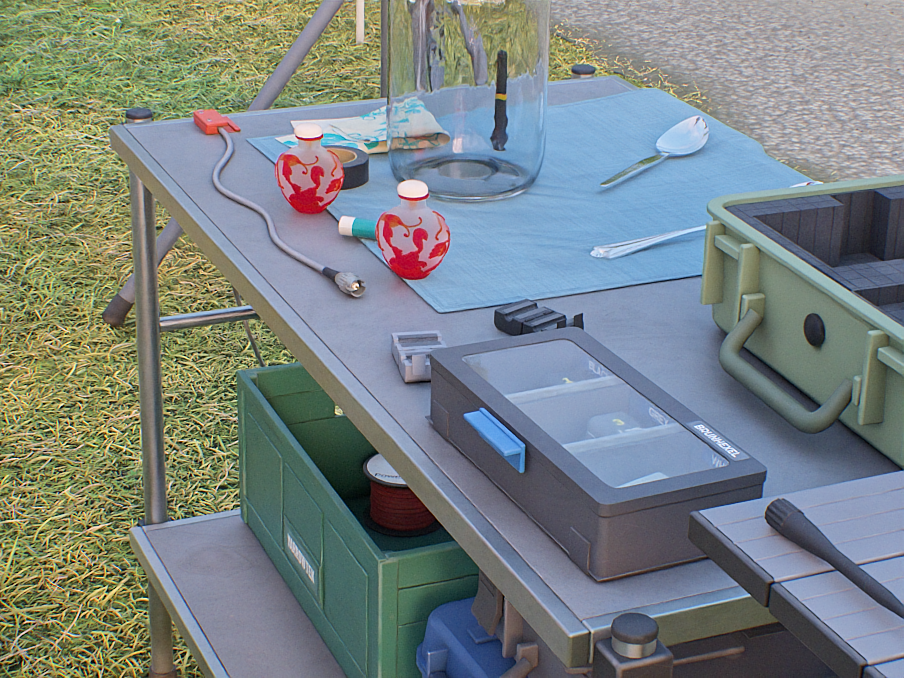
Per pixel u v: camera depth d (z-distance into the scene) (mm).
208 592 1778
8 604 2134
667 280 1412
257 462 1815
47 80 4006
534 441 1062
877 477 870
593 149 1684
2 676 2005
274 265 1423
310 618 1726
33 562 2218
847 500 849
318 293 1375
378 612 1535
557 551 1047
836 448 1168
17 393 2628
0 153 3565
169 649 1956
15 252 3104
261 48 4269
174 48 4220
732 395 1234
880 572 793
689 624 999
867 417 1134
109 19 4403
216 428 2543
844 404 1142
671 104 1791
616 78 1897
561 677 1327
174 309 2899
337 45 4277
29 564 2214
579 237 1484
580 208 1545
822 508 842
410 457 1145
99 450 2477
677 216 1533
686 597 1008
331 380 1256
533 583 1015
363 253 1449
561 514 1042
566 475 1027
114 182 3420
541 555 1043
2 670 2012
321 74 4080
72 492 2374
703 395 1233
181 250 3132
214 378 2680
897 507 844
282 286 1386
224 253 1445
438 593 1549
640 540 1017
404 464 1153
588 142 1701
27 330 2810
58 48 4211
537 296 1374
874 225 1349
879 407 1134
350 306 1355
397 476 1858
